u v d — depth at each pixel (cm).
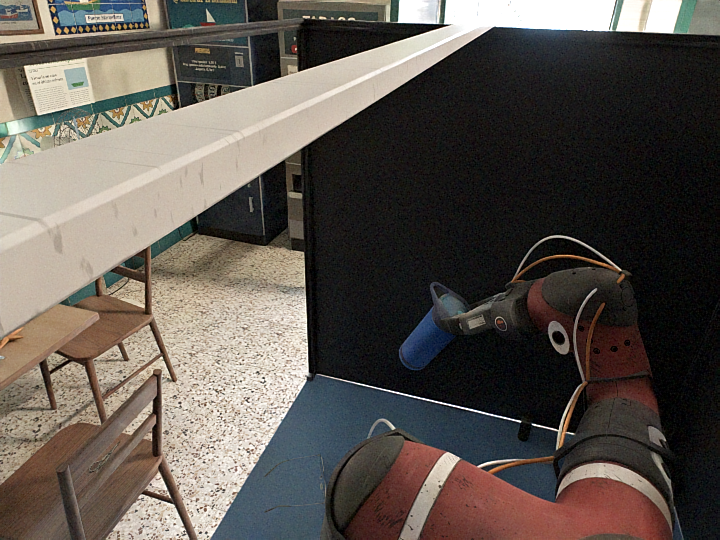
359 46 108.6
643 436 48.0
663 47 92.4
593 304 62.0
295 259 377.1
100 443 126.6
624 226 109.0
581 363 65.8
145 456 160.9
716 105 94.0
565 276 66.7
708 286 109.4
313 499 118.6
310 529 112.0
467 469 35.9
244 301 324.6
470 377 140.1
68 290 9.1
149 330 294.9
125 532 185.3
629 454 43.5
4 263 7.8
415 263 128.8
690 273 109.3
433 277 129.1
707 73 92.1
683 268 109.2
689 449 116.3
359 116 115.7
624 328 62.3
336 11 299.7
